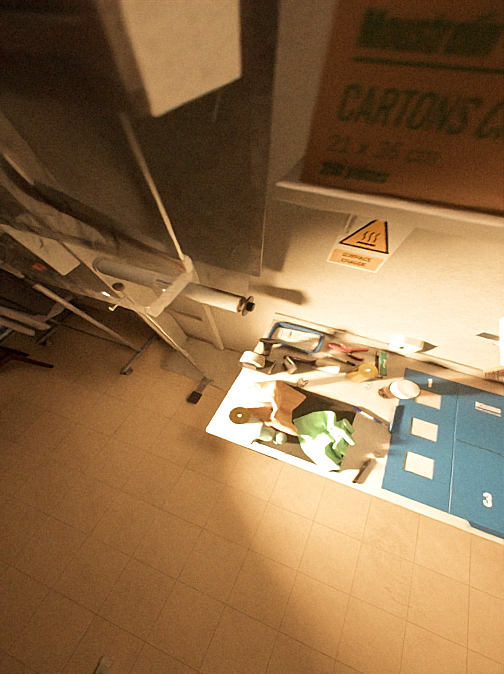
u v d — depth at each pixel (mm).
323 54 326
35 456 1563
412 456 828
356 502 1455
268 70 319
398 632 1176
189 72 192
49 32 144
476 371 951
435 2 152
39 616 1188
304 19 304
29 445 1597
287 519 1406
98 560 1300
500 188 231
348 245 606
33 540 1340
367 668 1115
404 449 836
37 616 1188
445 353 931
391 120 210
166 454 1580
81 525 1378
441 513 744
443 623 1194
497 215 254
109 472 1521
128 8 138
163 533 1364
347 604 1225
